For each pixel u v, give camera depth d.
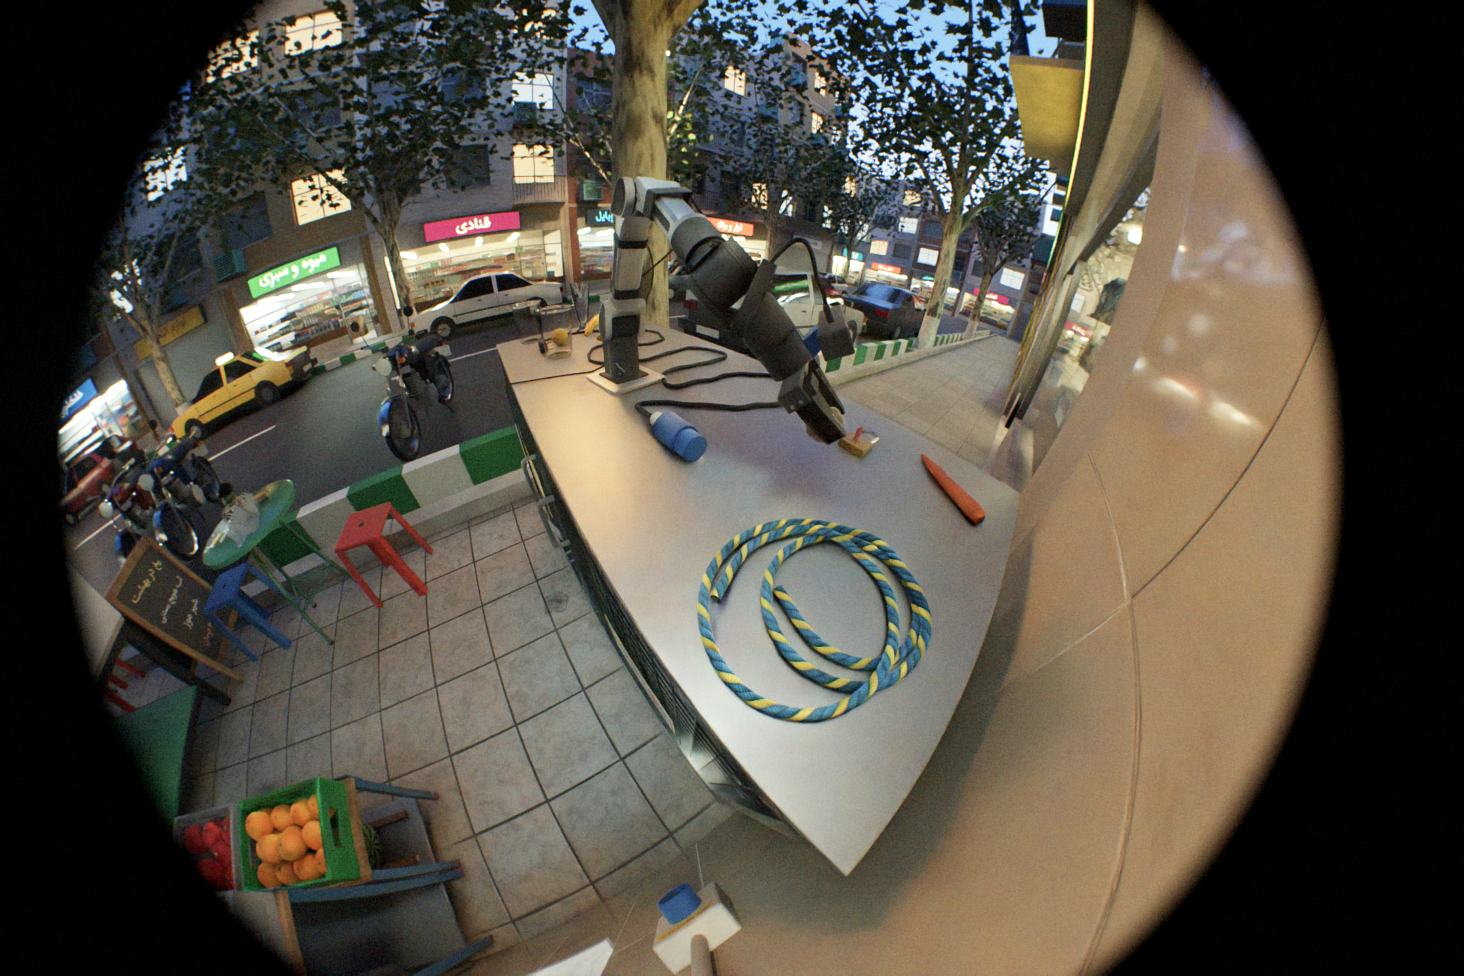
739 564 0.309
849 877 0.152
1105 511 0.206
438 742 0.747
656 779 0.799
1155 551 0.106
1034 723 0.139
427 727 0.776
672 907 0.185
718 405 0.603
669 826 0.674
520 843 0.554
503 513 1.764
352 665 0.853
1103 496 0.224
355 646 0.925
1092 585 0.173
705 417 0.576
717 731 0.191
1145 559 0.115
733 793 0.410
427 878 0.304
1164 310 0.150
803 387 0.301
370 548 1.191
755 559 0.325
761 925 0.147
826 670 0.229
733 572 0.301
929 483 0.444
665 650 0.243
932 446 0.542
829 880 0.165
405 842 0.387
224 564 0.428
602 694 1.029
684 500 0.395
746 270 0.277
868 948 0.066
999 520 0.375
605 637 1.226
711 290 0.292
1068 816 0.055
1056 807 0.066
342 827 0.227
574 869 0.524
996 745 0.162
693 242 0.293
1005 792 0.111
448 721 0.822
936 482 0.447
